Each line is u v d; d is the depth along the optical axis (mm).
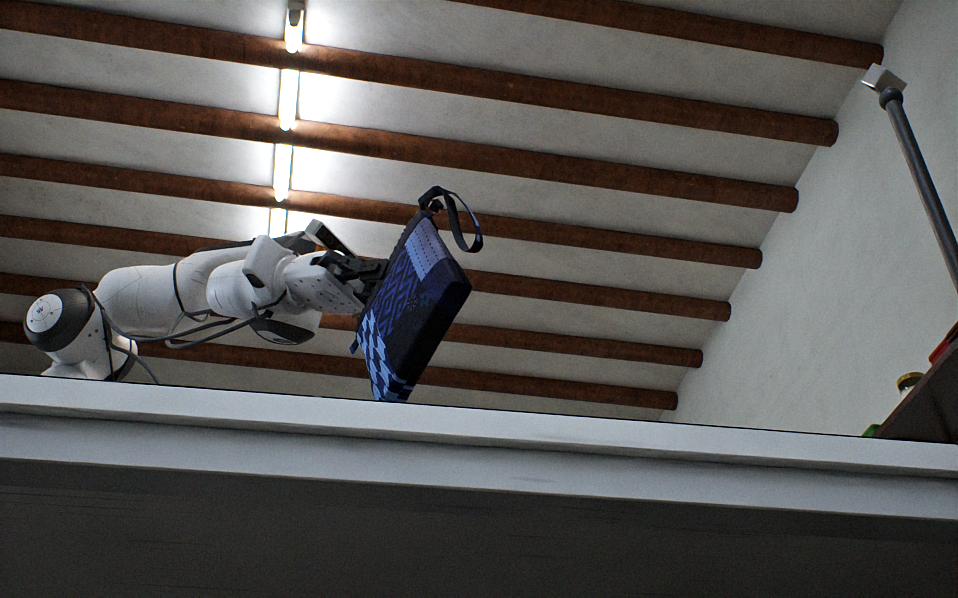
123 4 3092
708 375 4245
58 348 1761
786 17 3151
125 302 1789
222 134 3361
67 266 3940
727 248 3852
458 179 3631
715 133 3488
